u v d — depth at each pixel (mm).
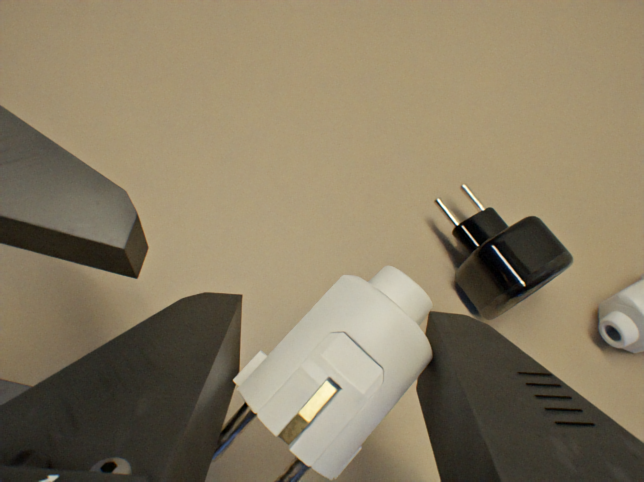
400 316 116
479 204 273
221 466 231
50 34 335
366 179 305
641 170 324
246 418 123
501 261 236
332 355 114
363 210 295
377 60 347
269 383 114
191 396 89
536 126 333
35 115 306
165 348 103
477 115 333
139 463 72
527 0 387
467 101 337
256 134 312
